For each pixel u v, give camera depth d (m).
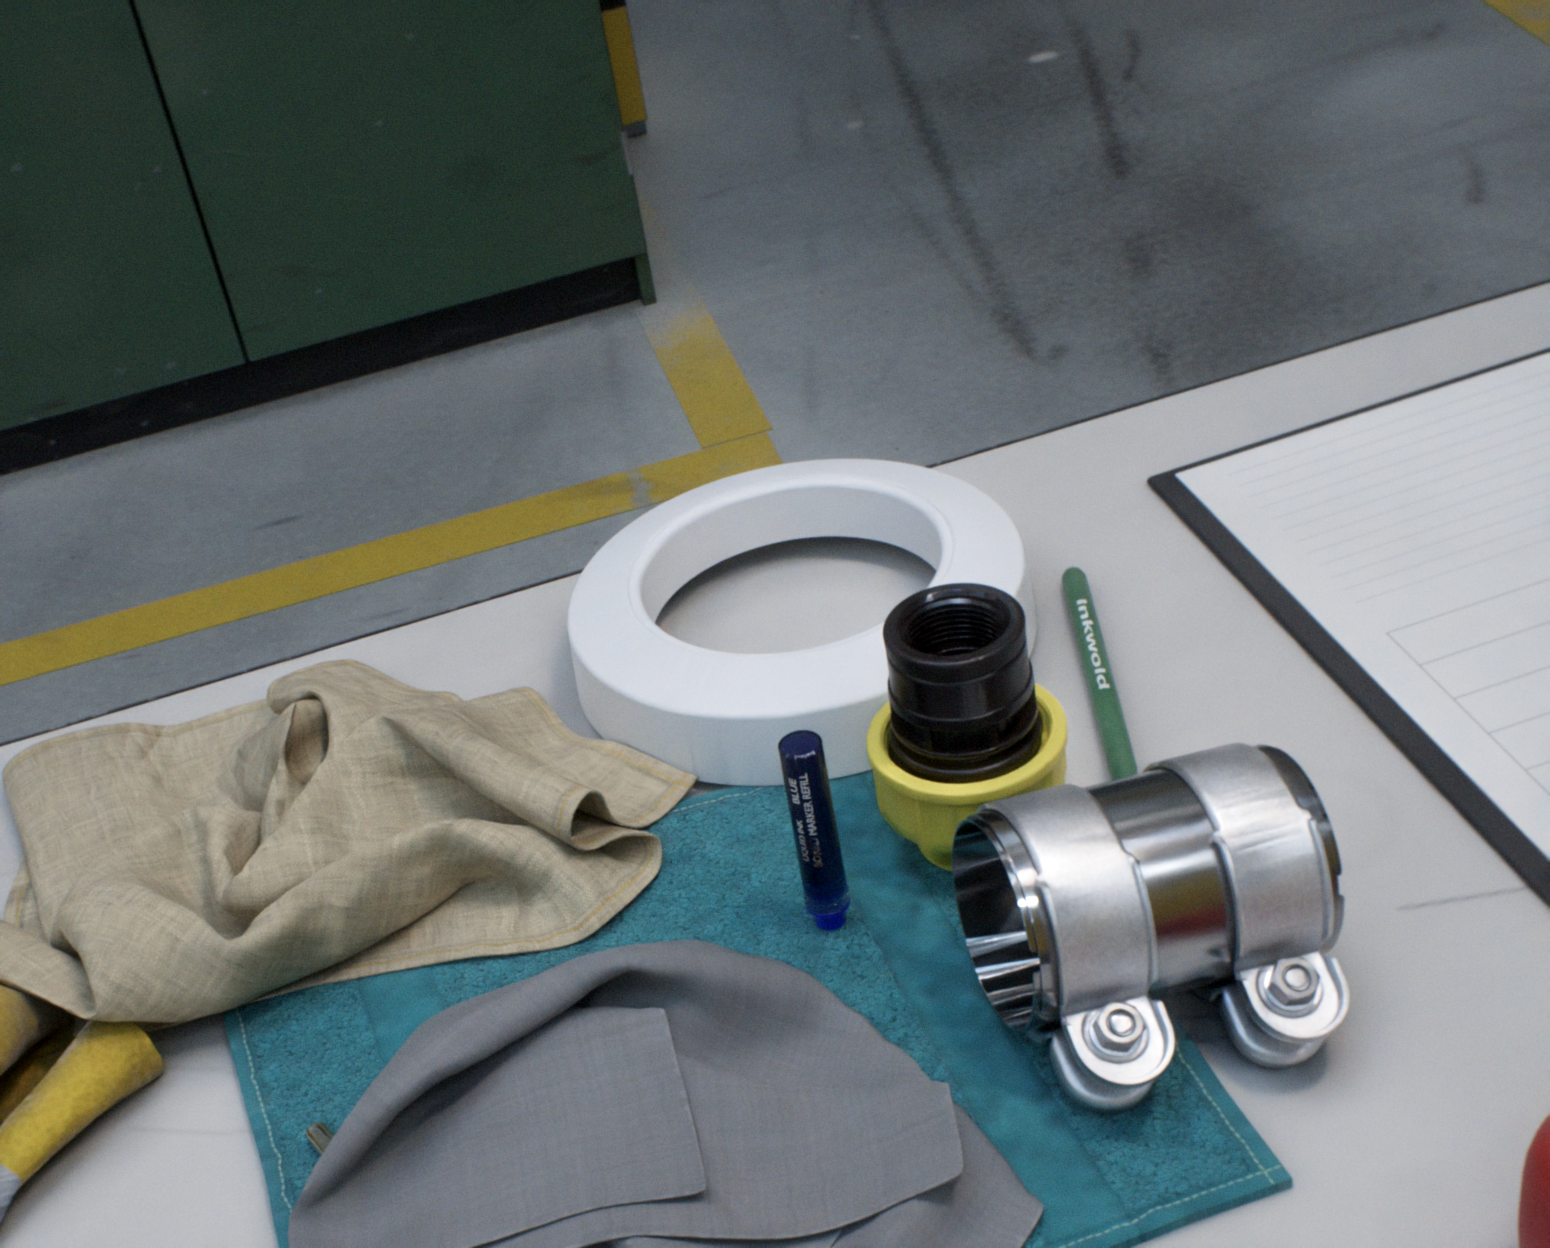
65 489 2.670
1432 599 0.881
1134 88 2.899
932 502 0.930
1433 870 0.783
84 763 0.950
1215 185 2.677
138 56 2.423
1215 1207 0.694
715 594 0.982
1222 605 0.911
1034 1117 0.732
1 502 2.676
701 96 3.129
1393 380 1.003
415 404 2.659
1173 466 0.987
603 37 2.503
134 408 2.702
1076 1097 0.723
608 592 0.931
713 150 2.999
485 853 0.835
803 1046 0.765
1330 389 1.007
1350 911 0.777
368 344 2.709
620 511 2.409
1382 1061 0.727
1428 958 0.755
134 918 0.815
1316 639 0.879
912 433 2.414
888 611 0.950
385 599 2.374
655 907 0.837
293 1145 0.785
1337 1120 0.713
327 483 2.567
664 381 2.590
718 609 0.974
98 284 2.563
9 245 2.518
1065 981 0.702
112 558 2.537
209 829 0.864
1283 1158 0.707
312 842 0.851
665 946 0.762
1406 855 0.791
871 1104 0.733
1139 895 0.703
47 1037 0.848
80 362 2.613
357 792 0.882
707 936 0.822
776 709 0.857
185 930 0.811
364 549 2.450
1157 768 0.749
